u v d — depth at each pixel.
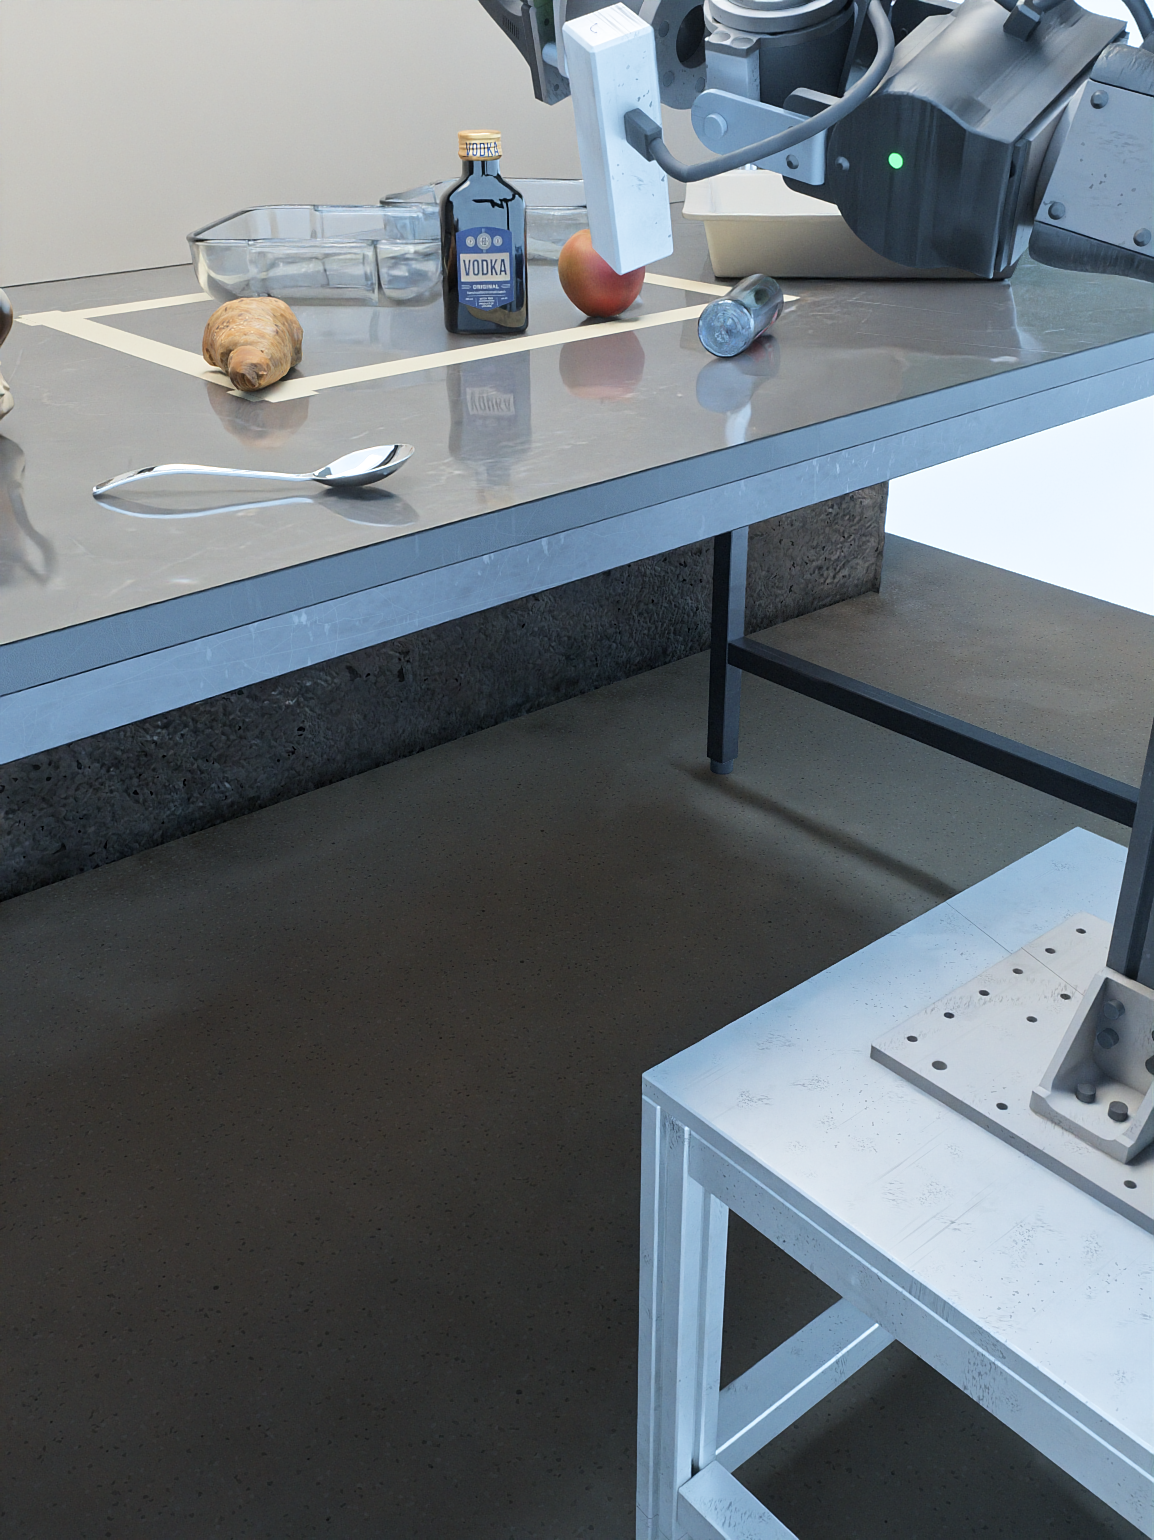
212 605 0.641
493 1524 1.123
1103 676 2.500
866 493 2.747
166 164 1.361
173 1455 1.178
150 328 1.137
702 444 0.833
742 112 0.539
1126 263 0.485
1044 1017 0.892
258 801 2.104
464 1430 1.196
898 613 2.760
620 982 1.737
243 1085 1.578
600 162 0.541
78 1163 1.474
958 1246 0.743
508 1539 1.112
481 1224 1.397
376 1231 1.390
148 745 1.952
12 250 1.297
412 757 2.254
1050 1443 0.691
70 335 1.116
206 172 1.389
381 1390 1.231
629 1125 1.517
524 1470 1.164
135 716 0.646
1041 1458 1.170
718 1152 0.832
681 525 0.840
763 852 1.997
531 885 1.927
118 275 1.355
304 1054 1.623
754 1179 0.812
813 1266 0.794
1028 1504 1.134
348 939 1.820
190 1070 1.600
